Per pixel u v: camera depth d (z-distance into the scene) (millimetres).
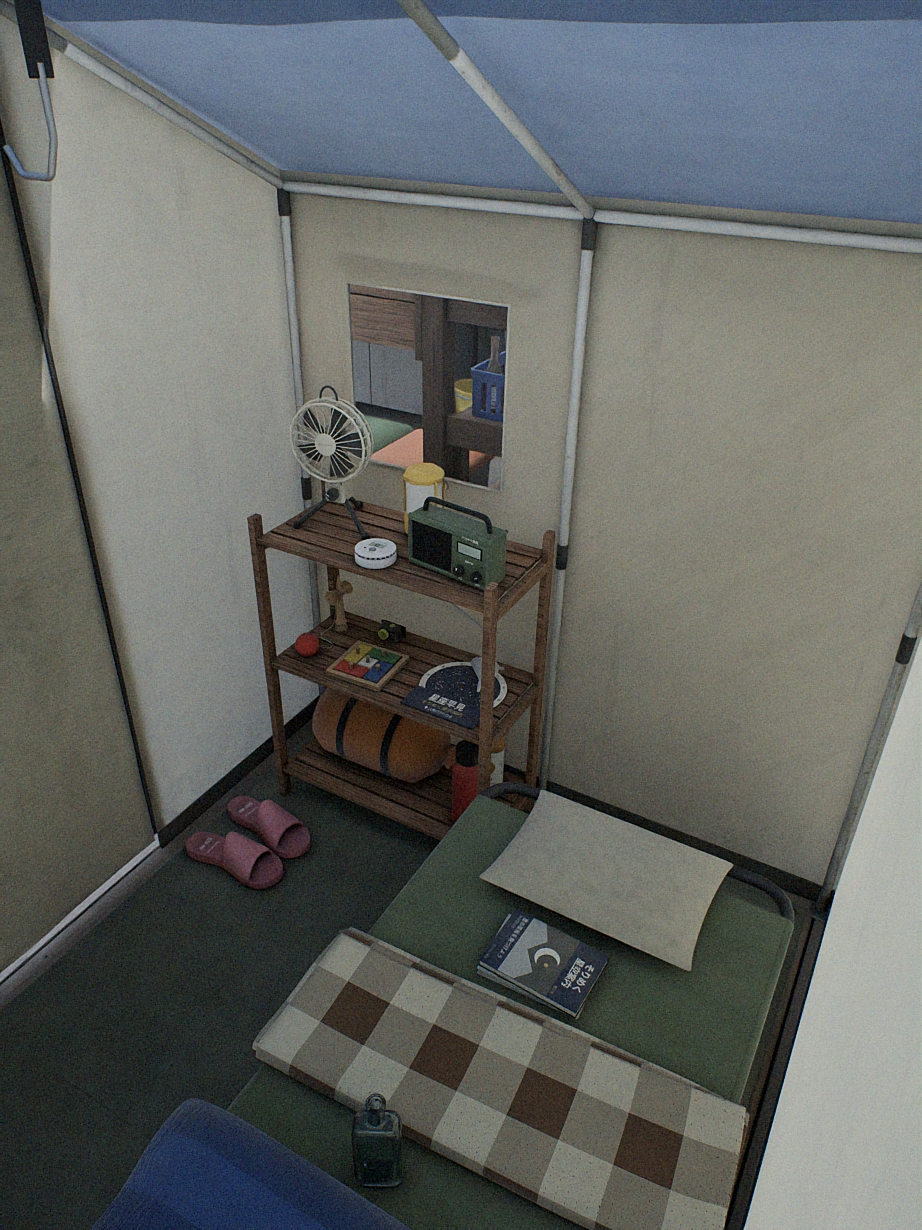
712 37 1041
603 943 1580
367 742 2272
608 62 1167
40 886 1970
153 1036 1841
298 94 1529
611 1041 1423
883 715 1829
